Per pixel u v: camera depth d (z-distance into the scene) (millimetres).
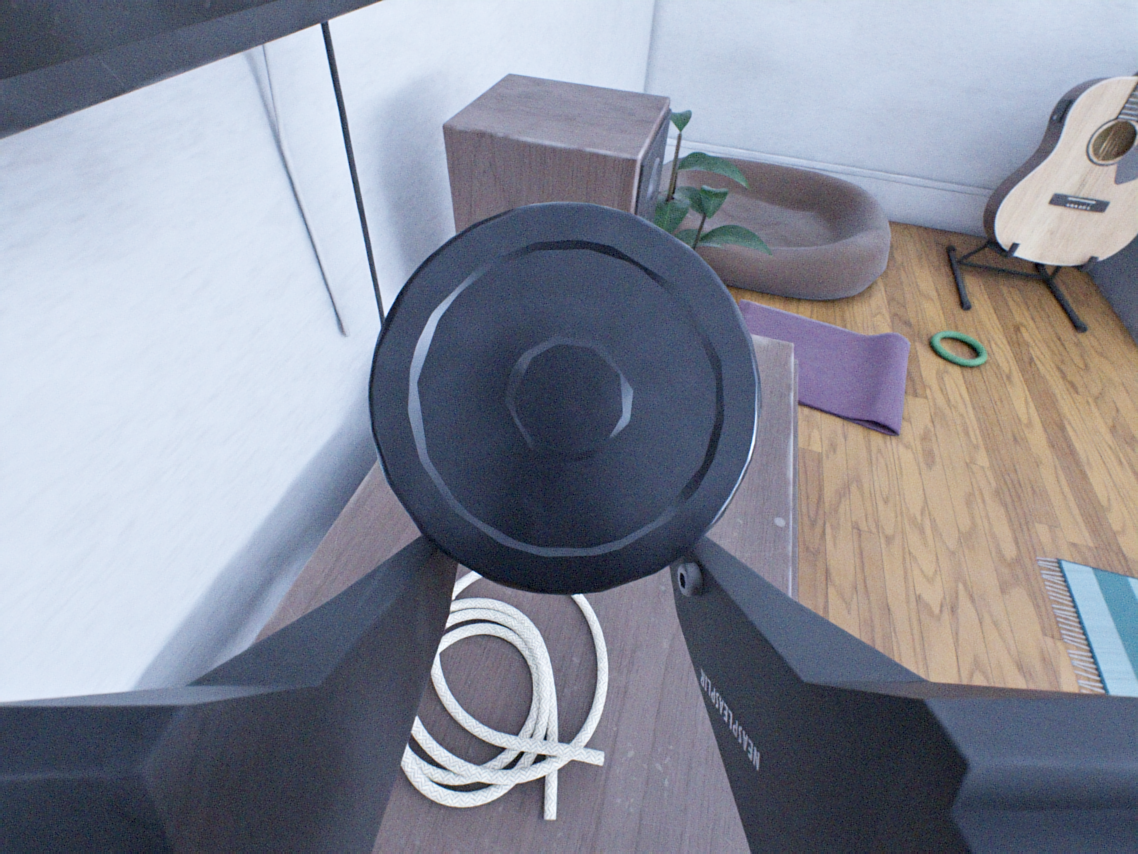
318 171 497
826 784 64
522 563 90
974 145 1909
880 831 55
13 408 308
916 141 1948
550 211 90
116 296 348
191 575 464
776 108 1996
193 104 368
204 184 390
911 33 1746
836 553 1113
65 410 335
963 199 2021
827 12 1766
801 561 1096
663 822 377
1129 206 1562
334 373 594
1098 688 956
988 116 1841
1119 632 1022
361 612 82
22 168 286
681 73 2002
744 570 97
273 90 409
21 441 316
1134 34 1609
